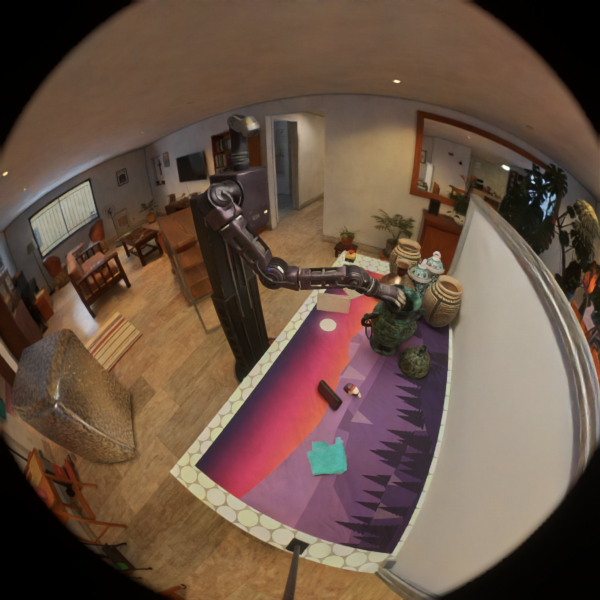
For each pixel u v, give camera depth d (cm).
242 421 70.7
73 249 302.1
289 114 316.3
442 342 96.4
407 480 48.3
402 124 189.7
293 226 399.6
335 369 89.7
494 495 14.7
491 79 39.7
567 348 14.2
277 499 47.0
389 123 196.8
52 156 67.3
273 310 226.5
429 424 64.6
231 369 170.3
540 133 56.3
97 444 62.8
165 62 52.2
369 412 72.9
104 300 238.4
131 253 327.7
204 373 165.2
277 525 38.5
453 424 56.2
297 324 110.8
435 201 209.8
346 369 89.4
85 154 151.9
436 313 95.8
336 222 321.0
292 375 87.8
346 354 95.6
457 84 74.2
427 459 53.1
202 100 168.8
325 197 304.3
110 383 109.2
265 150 295.8
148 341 187.3
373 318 85.3
